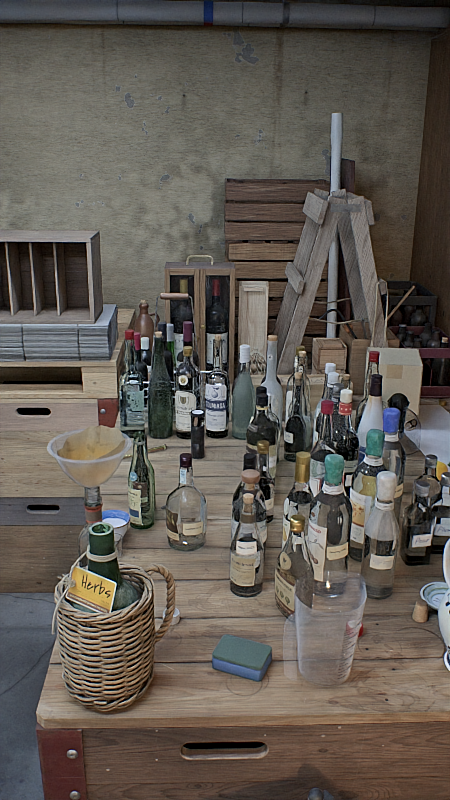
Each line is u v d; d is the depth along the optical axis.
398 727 1.215
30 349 2.558
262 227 2.925
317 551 1.471
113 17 2.773
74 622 1.132
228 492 1.933
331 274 2.899
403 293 3.089
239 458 2.133
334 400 1.849
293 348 2.538
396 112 3.129
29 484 2.756
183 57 3.025
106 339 2.560
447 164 2.848
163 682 1.265
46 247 2.652
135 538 1.710
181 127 3.121
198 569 1.594
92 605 1.151
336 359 2.619
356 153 3.184
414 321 2.899
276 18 2.789
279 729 1.207
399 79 3.082
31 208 3.217
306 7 2.774
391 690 1.252
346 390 1.761
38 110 3.075
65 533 2.840
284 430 2.113
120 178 3.185
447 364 2.603
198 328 2.670
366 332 2.817
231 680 1.272
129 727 1.194
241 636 1.384
